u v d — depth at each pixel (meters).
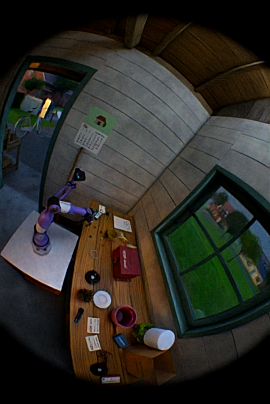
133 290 0.650
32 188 1.448
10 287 0.364
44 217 0.380
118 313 0.444
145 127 0.920
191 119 0.888
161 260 0.723
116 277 0.660
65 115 0.690
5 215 0.794
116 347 0.237
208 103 0.781
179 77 0.585
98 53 0.336
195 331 0.253
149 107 0.797
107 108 0.753
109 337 0.284
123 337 0.302
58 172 1.029
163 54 0.400
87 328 0.278
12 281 0.433
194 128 0.952
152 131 0.952
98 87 0.601
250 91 0.294
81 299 0.363
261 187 0.338
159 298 0.566
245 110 0.449
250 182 0.405
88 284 0.510
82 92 0.597
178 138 1.018
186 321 0.368
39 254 0.463
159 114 0.848
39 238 0.419
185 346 0.208
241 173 0.469
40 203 1.202
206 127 0.865
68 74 0.702
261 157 0.351
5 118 0.398
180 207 0.803
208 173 0.688
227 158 0.584
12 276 0.471
